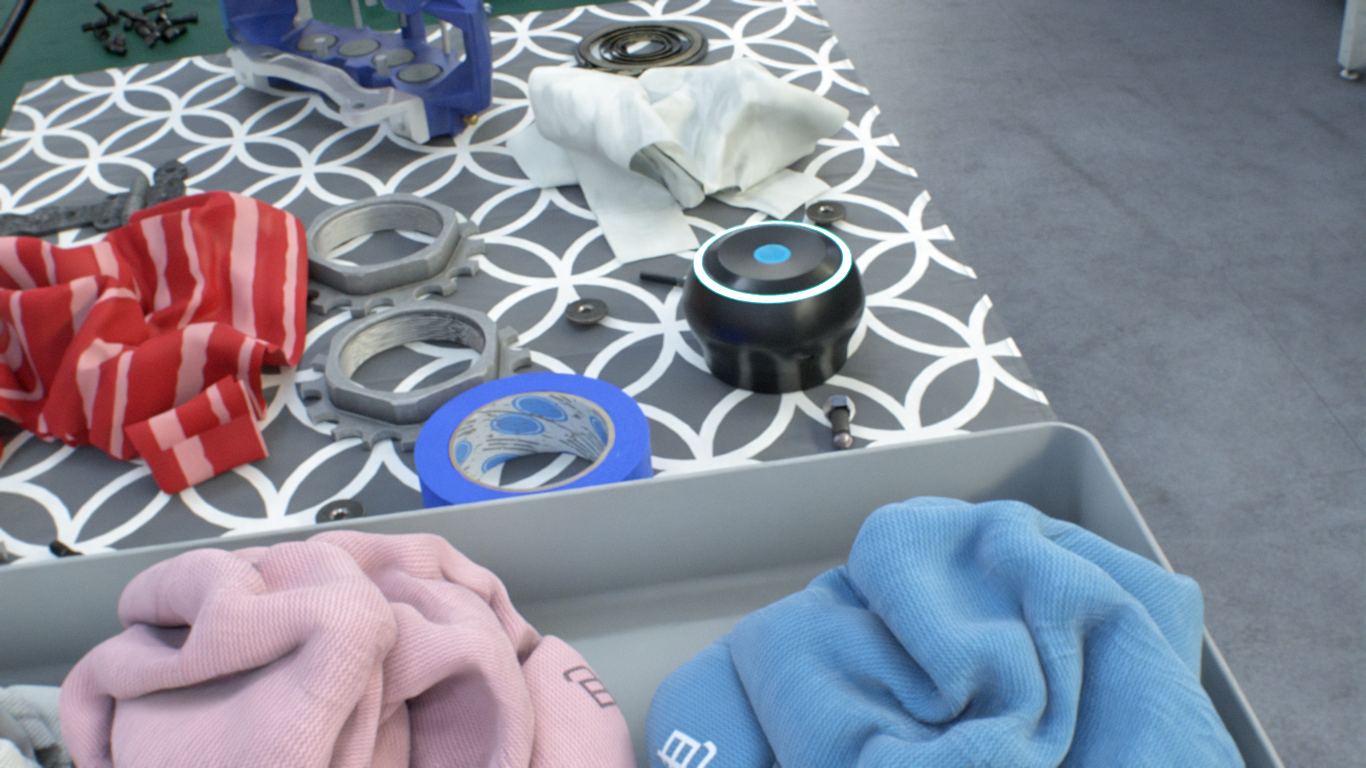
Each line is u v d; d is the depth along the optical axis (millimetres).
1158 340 2260
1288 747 1638
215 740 526
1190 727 520
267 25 1252
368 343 926
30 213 1102
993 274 2427
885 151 1106
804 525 744
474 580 632
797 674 551
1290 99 2864
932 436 843
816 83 1201
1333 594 1819
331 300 977
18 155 1194
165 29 1343
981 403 864
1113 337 2273
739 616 737
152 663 541
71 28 1405
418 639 565
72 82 1301
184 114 1230
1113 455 2056
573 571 739
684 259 1003
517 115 1186
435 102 1134
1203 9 3217
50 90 1291
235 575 546
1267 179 2624
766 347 850
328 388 882
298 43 1236
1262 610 1807
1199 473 2015
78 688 562
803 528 745
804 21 1299
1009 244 2496
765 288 848
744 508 733
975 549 553
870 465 729
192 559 560
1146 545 665
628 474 770
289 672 533
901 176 1075
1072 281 2399
